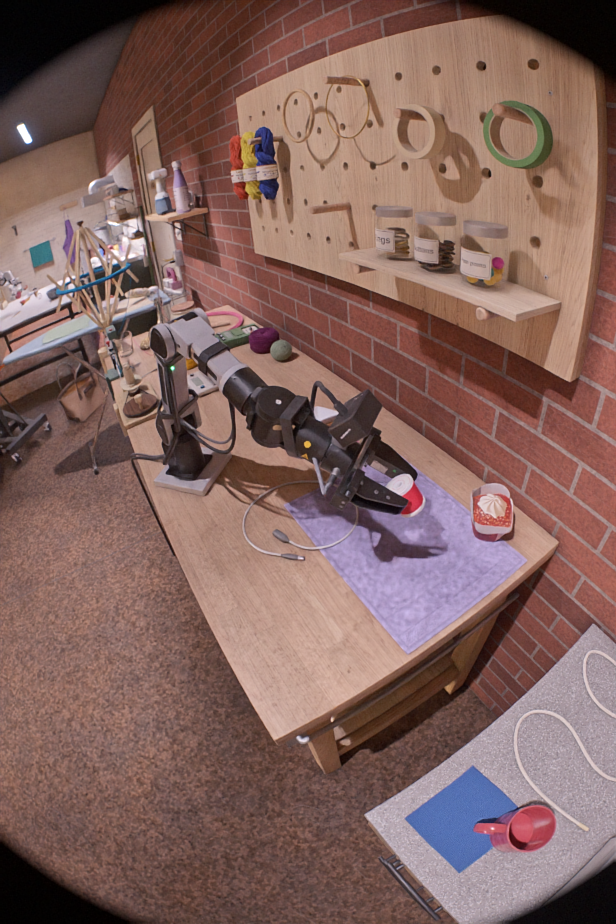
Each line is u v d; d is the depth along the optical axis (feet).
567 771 1.718
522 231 1.777
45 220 17.284
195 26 3.328
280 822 3.412
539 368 2.227
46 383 12.036
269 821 3.422
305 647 2.208
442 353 2.924
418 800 1.782
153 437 3.839
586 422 2.066
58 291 4.579
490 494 2.579
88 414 9.928
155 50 4.732
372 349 3.672
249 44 2.799
